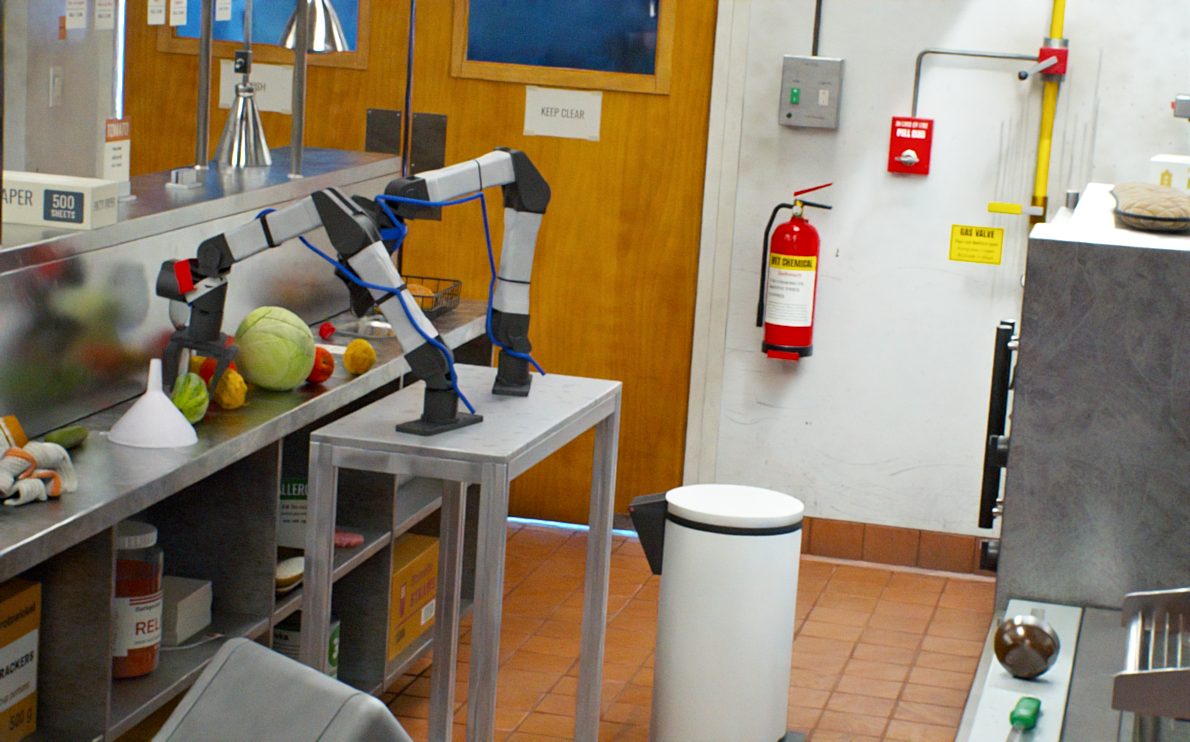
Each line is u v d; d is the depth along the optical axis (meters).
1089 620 3.765
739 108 7.673
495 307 5.043
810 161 7.662
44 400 4.449
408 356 4.603
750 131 7.688
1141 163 7.454
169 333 4.972
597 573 5.251
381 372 5.340
